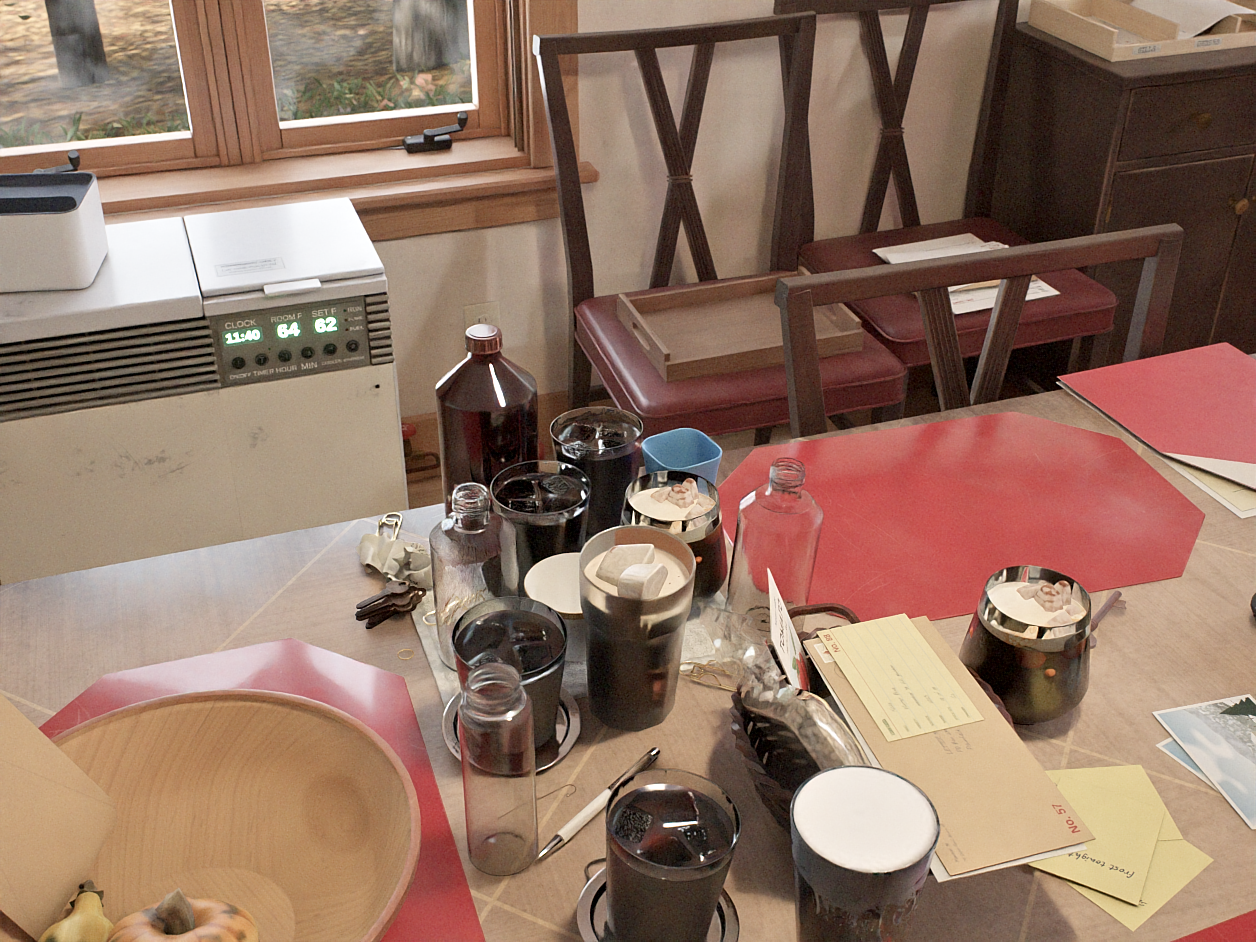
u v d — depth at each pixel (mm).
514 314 2736
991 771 980
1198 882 1000
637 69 2570
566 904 978
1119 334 2777
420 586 1266
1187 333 2838
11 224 1953
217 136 2487
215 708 1014
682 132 2467
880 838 833
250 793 1009
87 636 1221
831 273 1537
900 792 865
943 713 1028
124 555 2181
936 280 1580
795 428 1576
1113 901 984
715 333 2357
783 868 1007
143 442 2098
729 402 2206
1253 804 1061
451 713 1124
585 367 2581
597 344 2374
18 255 1979
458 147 2612
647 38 2381
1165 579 1302
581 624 1147
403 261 2602
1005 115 2828
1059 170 2693
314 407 2164
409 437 2715
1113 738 1123
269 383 2119
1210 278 2784
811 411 1562
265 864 984
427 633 1221
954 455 1481
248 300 2040
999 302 1629
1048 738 1123
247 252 2141
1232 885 999
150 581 1289
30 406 2012
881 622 1115
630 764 1094
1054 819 944
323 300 2080
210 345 2093
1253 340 2912
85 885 942
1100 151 2570
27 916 904
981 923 968
